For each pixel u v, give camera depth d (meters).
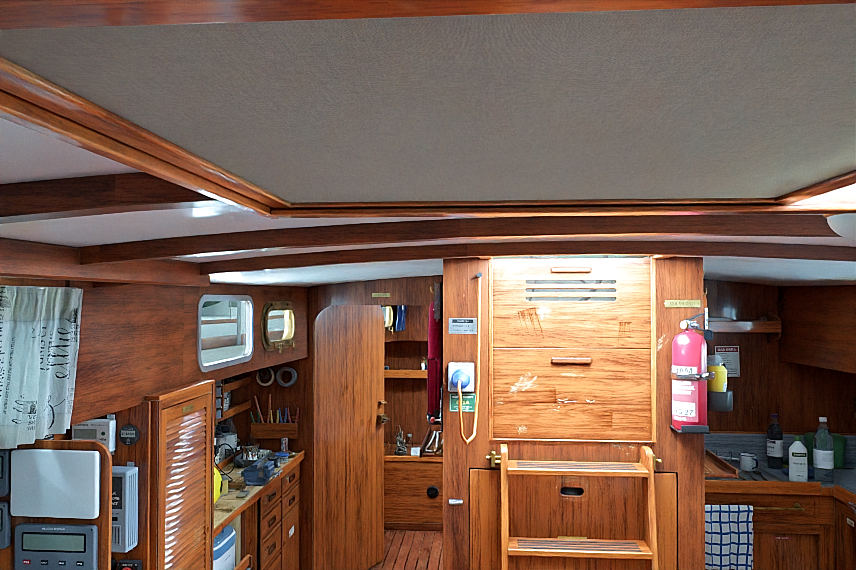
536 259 2.561
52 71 0.302
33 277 1.270
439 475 5.617
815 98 0.342
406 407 6.231
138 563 2.278
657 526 2.496
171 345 2.543
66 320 1.763
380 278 4.122
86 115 0.359
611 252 1.916
